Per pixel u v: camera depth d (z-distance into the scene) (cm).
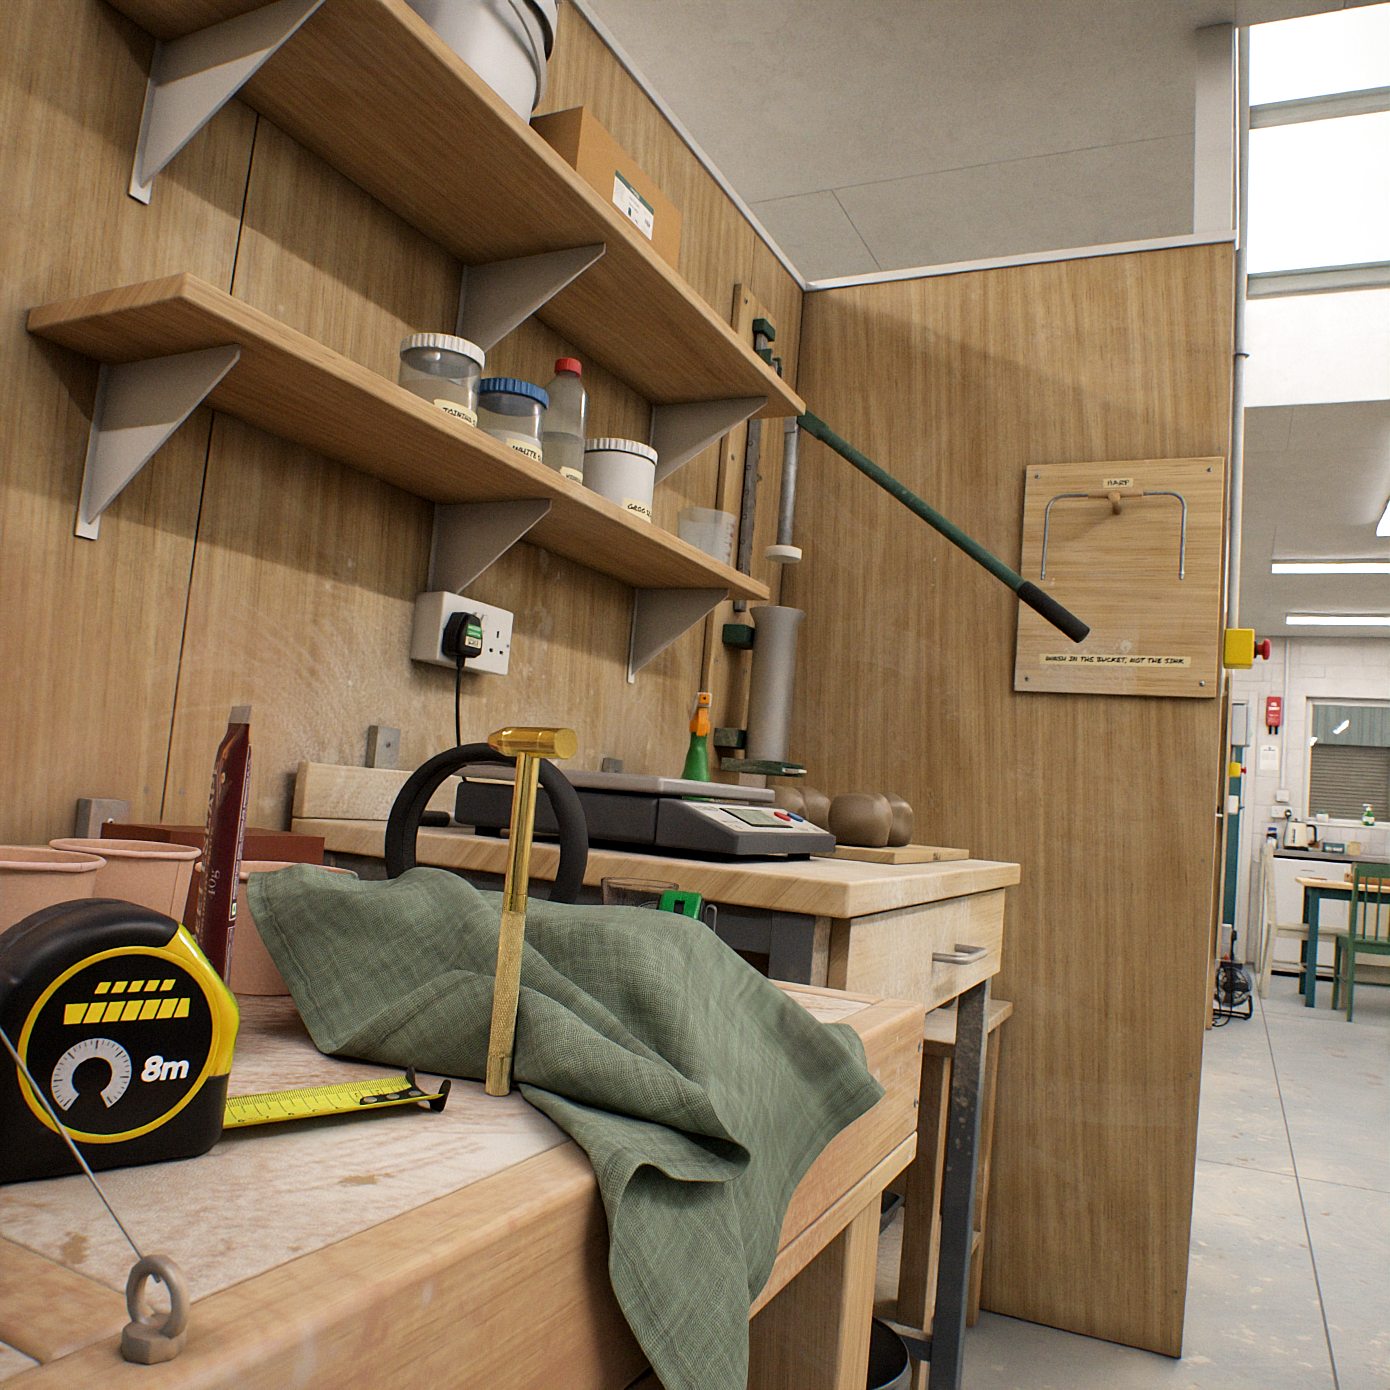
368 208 125.6
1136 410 214.2
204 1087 37.1
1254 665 863.6
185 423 104.9
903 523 232.5
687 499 201.1
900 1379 136.7
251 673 113.5
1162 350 213.3
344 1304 27.9
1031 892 212.4
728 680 215.6
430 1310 30.9
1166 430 211.3
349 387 98.3
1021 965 211.6
